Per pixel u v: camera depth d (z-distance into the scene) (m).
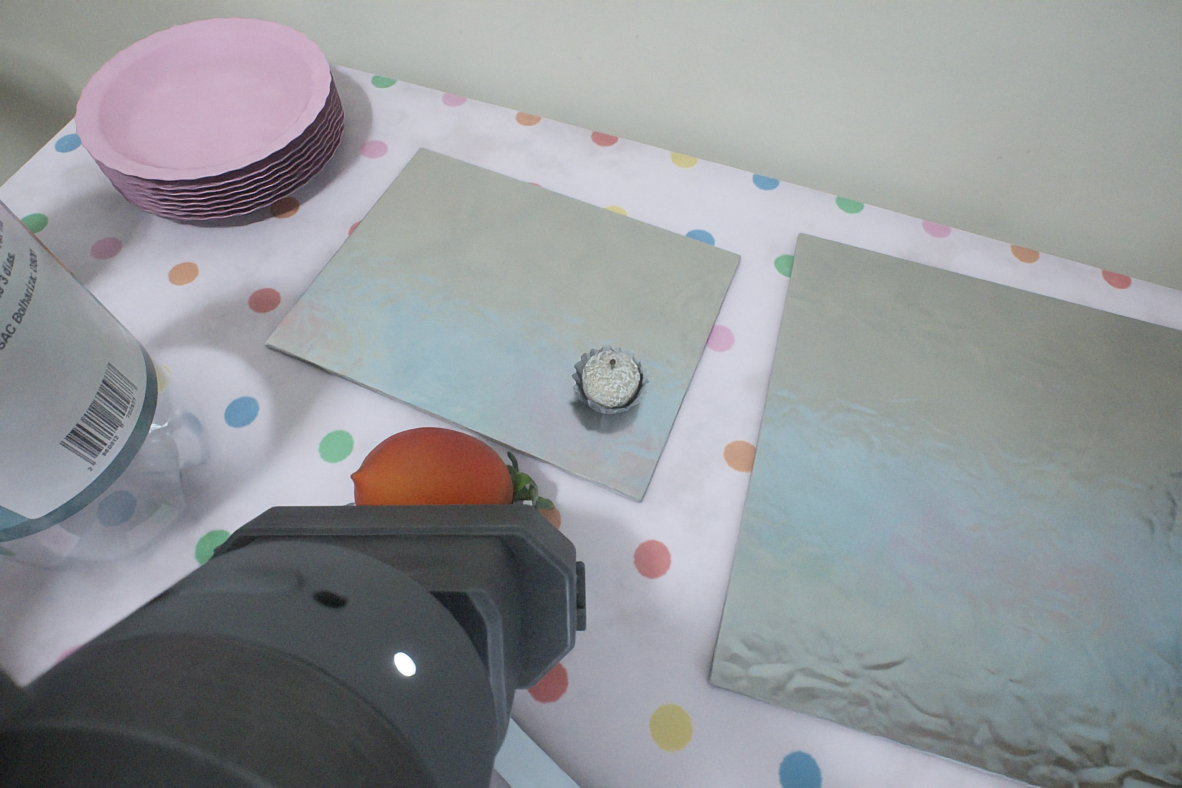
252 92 0.417
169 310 0.373
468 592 0.163
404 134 0.447
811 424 0.345
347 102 0.461
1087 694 0.285
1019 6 0.326
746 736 0.277
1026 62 0.346
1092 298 0.396
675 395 0.351
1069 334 0.378
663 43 0.407
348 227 0.406
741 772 0.271
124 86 0.408
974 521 0.322
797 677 0.286
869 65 0.376
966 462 0.337
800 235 0.408
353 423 0.342
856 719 0.278
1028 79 0.353
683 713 0.281
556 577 0.203
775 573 0.307
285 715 0.094
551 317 0.373
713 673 0.286
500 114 0.459
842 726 0.278
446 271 0.387
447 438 0.274
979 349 0.371
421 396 0.347
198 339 0.364
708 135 0.453
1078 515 0.325
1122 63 0.331
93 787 0.078
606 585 0.306
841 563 0.311
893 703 0.282
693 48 0.403
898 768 0.273
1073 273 0.405
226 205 0.383
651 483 0.331
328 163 0.432
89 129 0.381
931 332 0.376
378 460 0.263
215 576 0.124
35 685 0.095
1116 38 0.323
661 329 0.371
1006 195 0.413
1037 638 0.296
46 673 0.100
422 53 0.475
